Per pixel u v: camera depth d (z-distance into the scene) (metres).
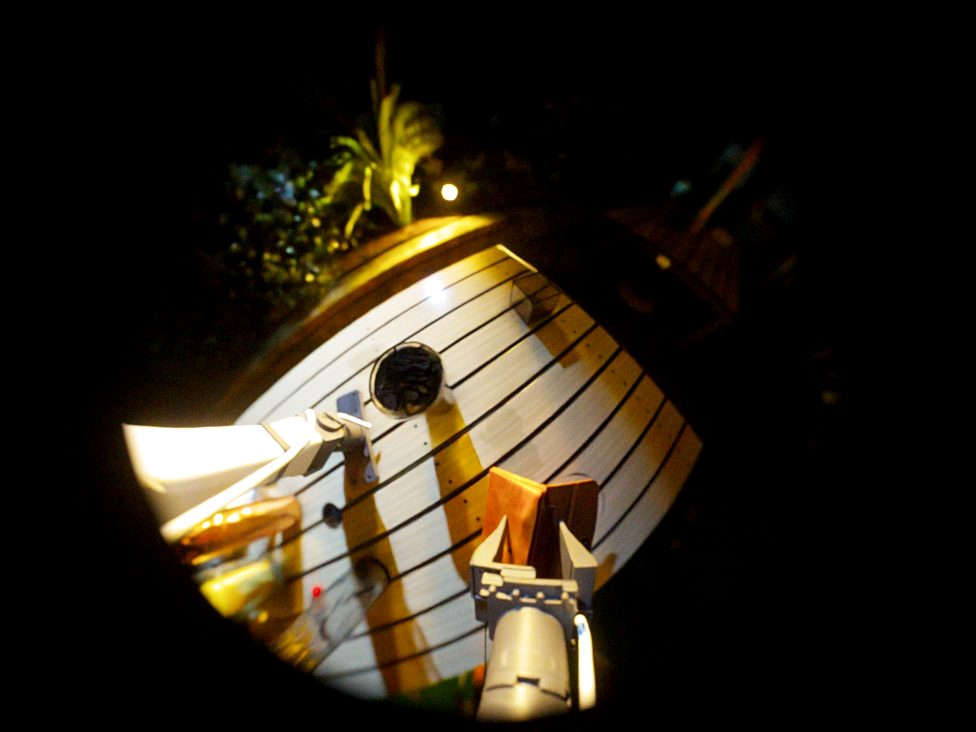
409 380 0.188
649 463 0.260
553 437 0.299
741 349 1.120
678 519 0.658
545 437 0.300
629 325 1.264
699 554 0.513
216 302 0.357
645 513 0.221
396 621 0.158
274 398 0.344
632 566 0.585
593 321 0.399
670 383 0.322
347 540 0.220
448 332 0.399
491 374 0.354
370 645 0.122
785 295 1.337
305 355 0.687
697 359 1.104
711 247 0.642
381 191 0.596
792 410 0.701
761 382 0.942
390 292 0.788
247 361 0.512
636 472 0.257
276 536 0.201
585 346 0.372
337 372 0.369
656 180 3.121
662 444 0.271
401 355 0.201
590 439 0.299
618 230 0.646
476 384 0.347
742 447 0.752
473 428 0.313
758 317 1.305
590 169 0.861
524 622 0.065
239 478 0.069
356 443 0.275
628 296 1.303
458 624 0.158
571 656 0.363
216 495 0.051
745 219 1.219
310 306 0.595
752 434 0.769
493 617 0.079
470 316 0.415
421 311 0.429
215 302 0.352
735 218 1.506
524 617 0.069
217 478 0.053
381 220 0.924
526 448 0.294
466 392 0.341
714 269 0.533
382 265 0.673
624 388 0.328
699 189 2.385
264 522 0.154
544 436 0.301
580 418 0.310
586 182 1.248
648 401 0.311
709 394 0.970
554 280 0.459
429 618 0.162
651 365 0.344
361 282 0.636
